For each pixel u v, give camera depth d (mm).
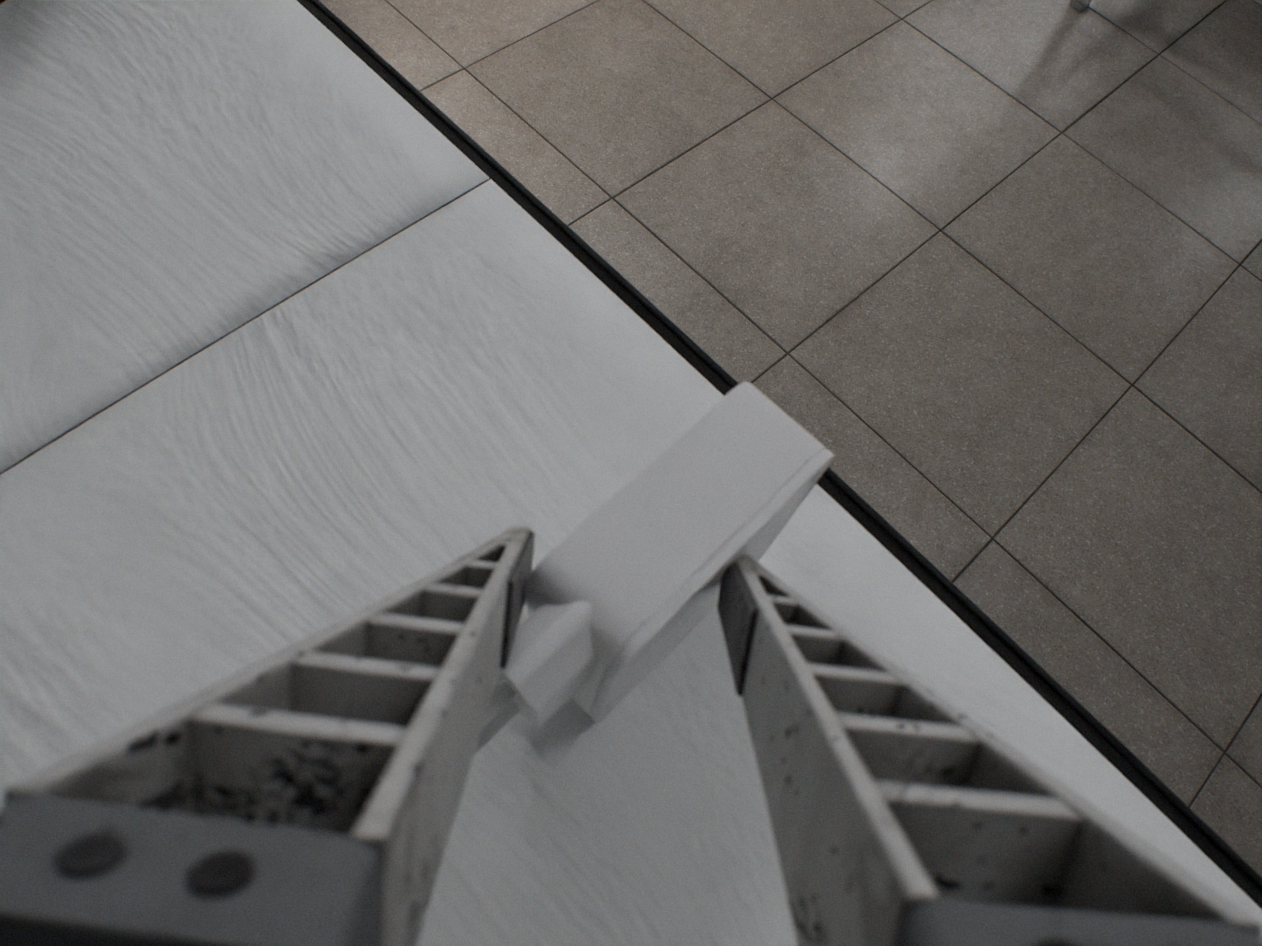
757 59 1463
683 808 204
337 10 1432
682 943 191
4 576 214
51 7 308
